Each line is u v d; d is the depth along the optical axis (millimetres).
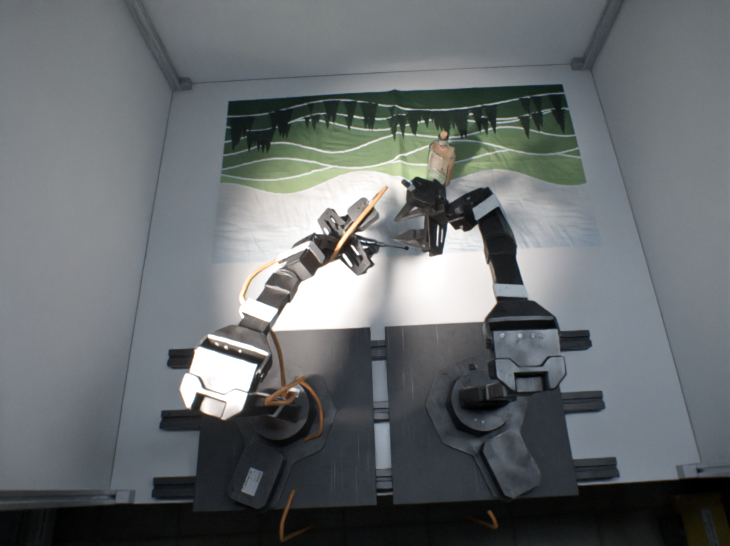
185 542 1737
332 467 1031
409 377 1102
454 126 1433
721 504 1437
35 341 862
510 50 1464
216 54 1434
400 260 1268
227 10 1302
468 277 1244
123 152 1203
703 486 1759
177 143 1439
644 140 1227
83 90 1042
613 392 1120
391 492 1051
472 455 1028
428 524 1740
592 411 1105
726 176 940
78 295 995
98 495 977
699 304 1043
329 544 1723
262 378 681
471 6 1322
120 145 1190
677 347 1130
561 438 1040
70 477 936
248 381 659
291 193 1357
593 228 1288
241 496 963
